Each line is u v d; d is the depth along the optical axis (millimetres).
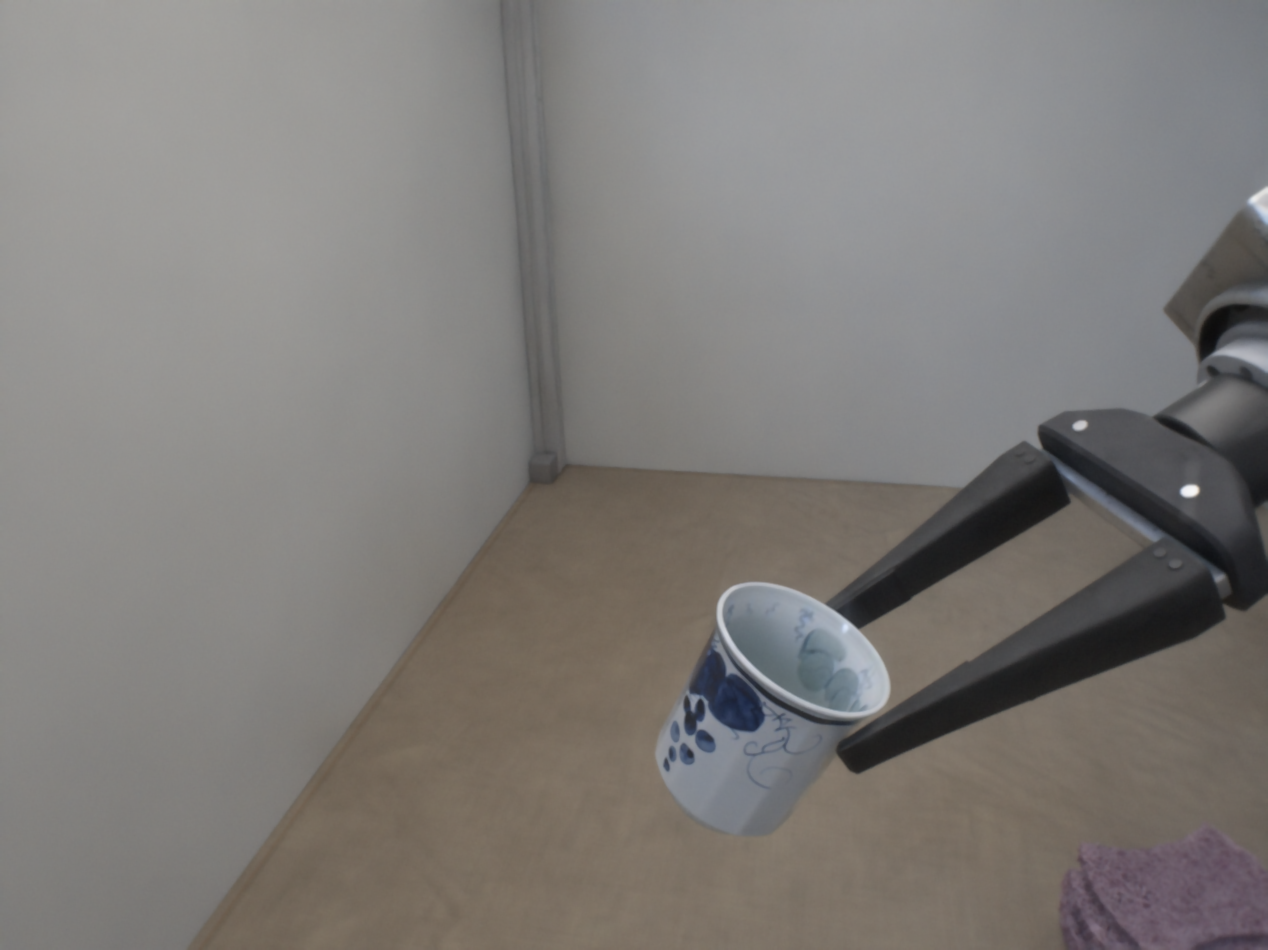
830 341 1224
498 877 652
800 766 301
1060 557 1077
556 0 1107
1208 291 323
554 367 1296
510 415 1229
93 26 470
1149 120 1025
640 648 925
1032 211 1097
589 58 1129
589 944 597
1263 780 713
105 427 502
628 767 759
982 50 1032
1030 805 702
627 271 1242
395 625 904
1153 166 1045
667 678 876
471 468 1092
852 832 683
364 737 803
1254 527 256
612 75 1133
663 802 720
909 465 1278
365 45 767
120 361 510
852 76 1074
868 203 1135
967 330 1178
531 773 755
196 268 571
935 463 1268
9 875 448
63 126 456
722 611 314
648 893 636
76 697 490
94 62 473
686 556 1108
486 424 1136
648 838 684
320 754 766
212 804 619
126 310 512
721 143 1141
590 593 1031
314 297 715
